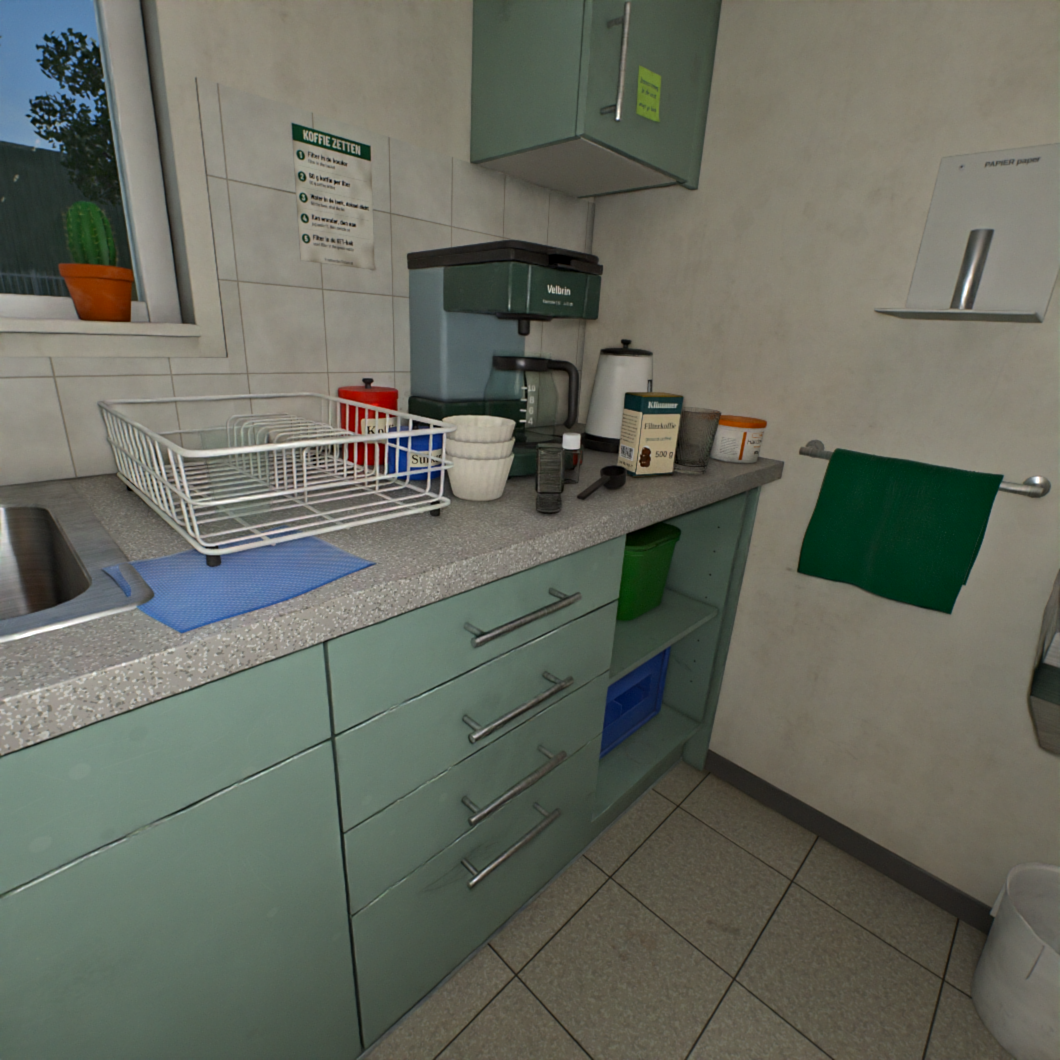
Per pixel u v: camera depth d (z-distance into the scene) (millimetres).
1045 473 950
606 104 981
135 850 480
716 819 1420
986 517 958
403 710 668
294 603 499
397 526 707
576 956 1083
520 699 837
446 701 719
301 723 569
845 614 1234
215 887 548
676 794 1493
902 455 1096
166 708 467
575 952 1090
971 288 877
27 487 771
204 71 814
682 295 1347
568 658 902
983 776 1108
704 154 1240
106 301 798
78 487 792
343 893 679
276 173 913
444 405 1042
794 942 1128
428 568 588
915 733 1182
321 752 597
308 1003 688
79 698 383
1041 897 1032
